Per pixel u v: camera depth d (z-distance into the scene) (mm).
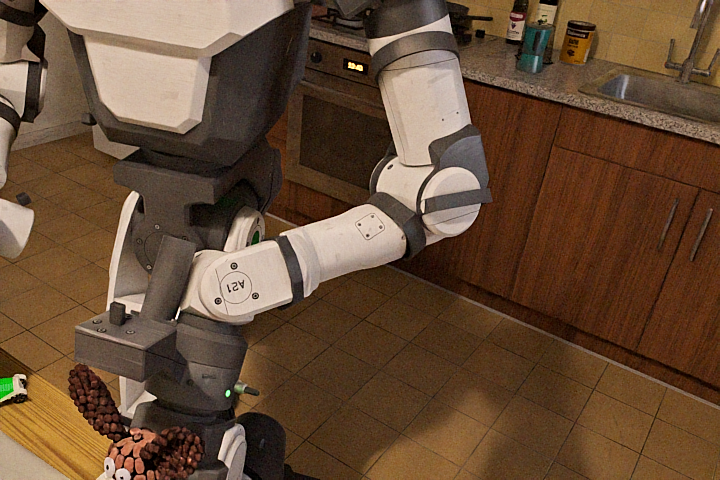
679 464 1954
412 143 720
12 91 904
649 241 2052
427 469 1830
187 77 679
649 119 1886
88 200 2988
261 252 637
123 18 654
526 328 2478
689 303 2054
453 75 696
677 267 2034
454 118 710
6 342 2099
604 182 2061
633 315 2170
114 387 1977
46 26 3279
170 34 650
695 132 1832
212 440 647
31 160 3290
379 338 2323
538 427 2024
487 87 2159
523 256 2314
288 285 650
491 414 2050
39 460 800
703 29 2168
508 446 1940
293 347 2228
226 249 836
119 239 857
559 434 2008
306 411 1973
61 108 3514
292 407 1981
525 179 2203
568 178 2120
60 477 782
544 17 2425
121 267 866
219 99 698
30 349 2083
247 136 744
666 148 1925
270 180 970
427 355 2269
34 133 3423
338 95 2377
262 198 960
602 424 2067
